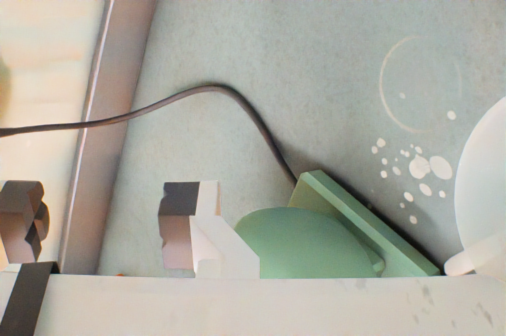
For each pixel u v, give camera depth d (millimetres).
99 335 113
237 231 452
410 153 495
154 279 127
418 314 116
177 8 675
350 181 541
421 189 492
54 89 687
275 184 605
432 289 122
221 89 630
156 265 762
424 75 477
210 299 121
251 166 625
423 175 489
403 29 485
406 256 474
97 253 850
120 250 817
